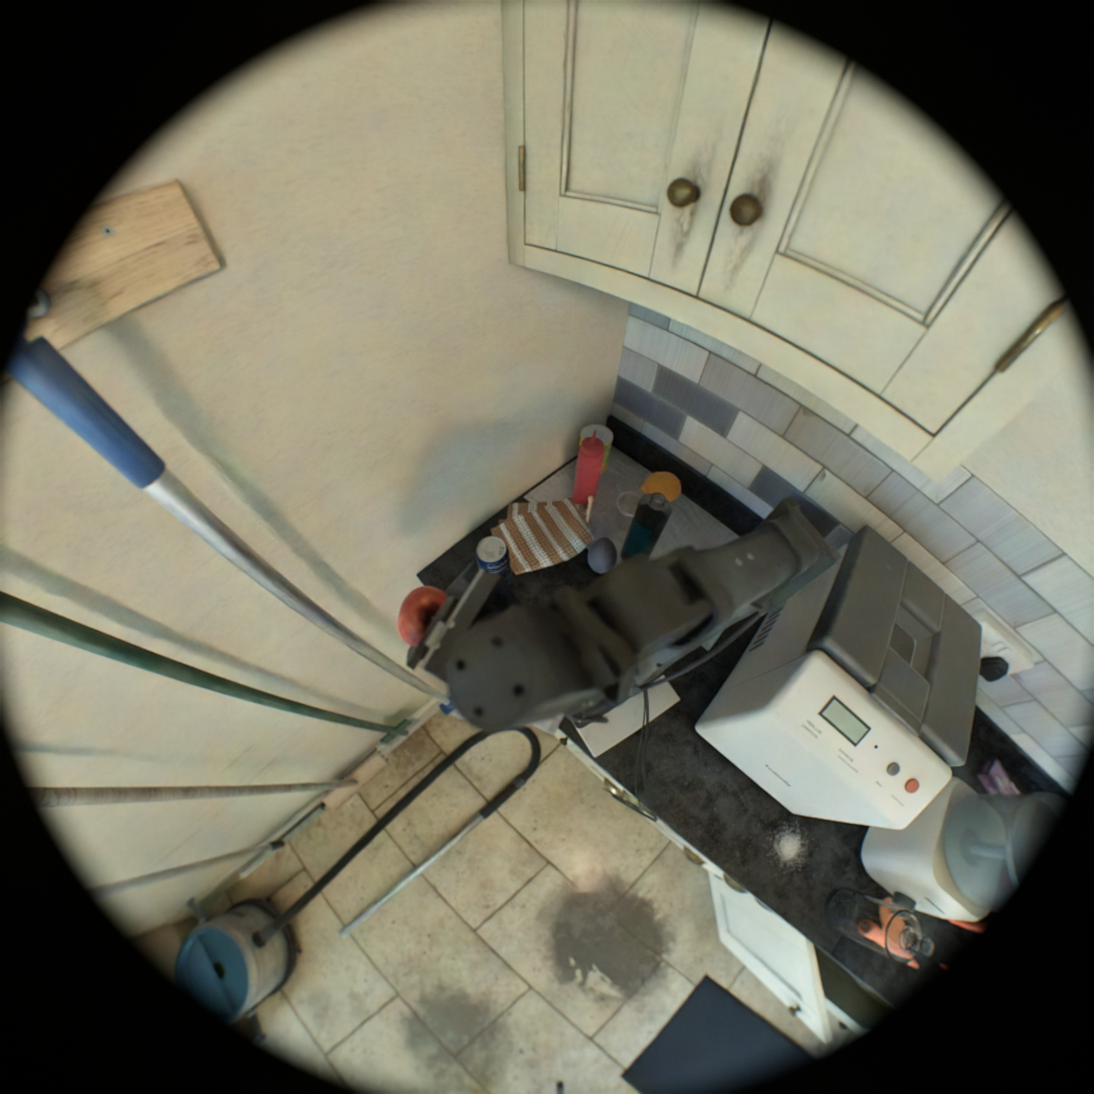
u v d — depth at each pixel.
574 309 0.552
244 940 0.661
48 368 0.098
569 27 0.157
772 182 0.169
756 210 0.176
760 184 0.175
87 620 0.241
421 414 0.483
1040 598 0.332
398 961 0.847
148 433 0.222
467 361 0.478
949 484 0.389
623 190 0.250
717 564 0.253
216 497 0.314
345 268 0.273
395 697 1.032
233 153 0.146
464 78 0.200
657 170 0.218
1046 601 0.327
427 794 1.211
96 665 0.267
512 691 0.176
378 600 0.680
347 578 0.573
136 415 0.206
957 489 0.383
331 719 0.680
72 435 0.170
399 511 0.576
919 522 0.459
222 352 0.238
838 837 0.449
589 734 0.561
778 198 0.174
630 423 0.871
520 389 0.602
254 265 0.212
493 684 0.182
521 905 1.000
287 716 0.651
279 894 0.918
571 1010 0.783
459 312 0.409
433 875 1.042
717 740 0.510
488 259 0.379
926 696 0.302
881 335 0.186
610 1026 0.748
